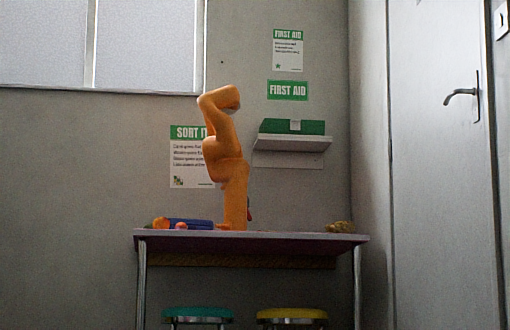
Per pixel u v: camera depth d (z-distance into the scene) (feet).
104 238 12.838
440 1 9.481
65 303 12.584
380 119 11.788
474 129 8.341
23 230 12.719
